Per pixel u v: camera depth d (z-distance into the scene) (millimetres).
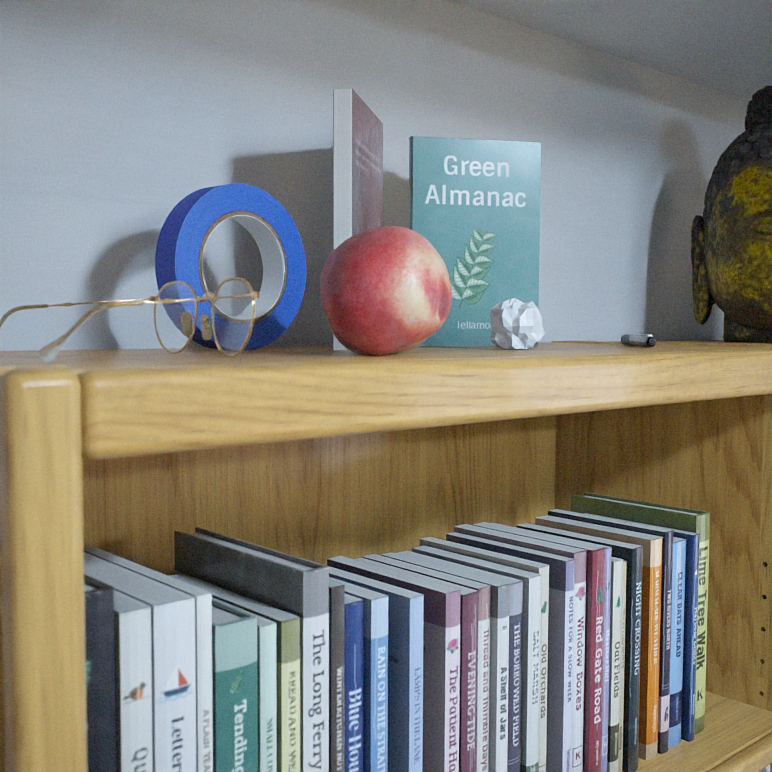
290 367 468
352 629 583
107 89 743
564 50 1120
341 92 724
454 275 879
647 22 1055
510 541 781
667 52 1170
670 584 826
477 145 876
